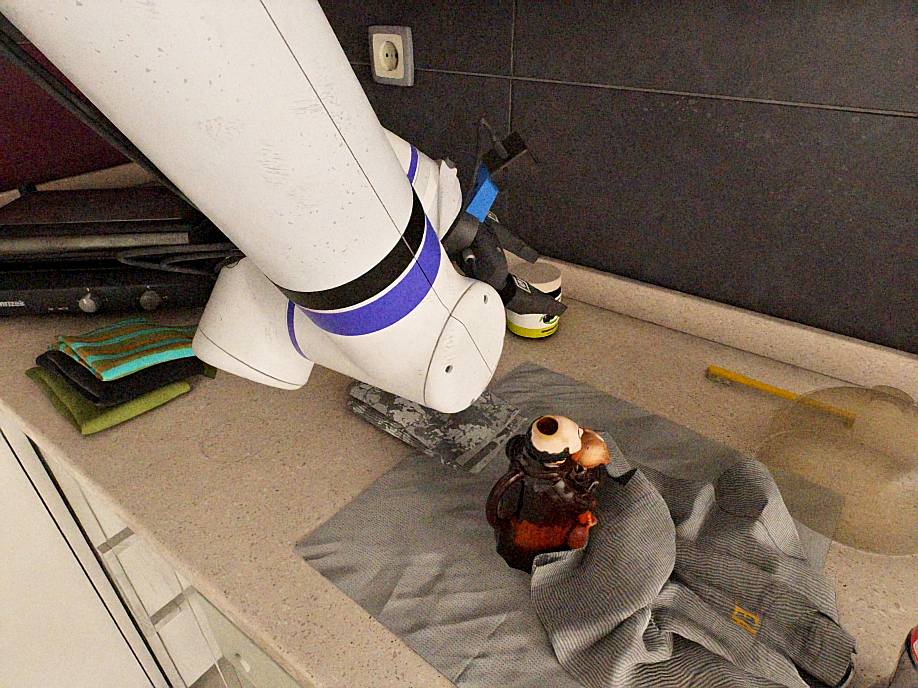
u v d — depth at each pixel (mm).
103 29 177
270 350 452
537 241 849
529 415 616
